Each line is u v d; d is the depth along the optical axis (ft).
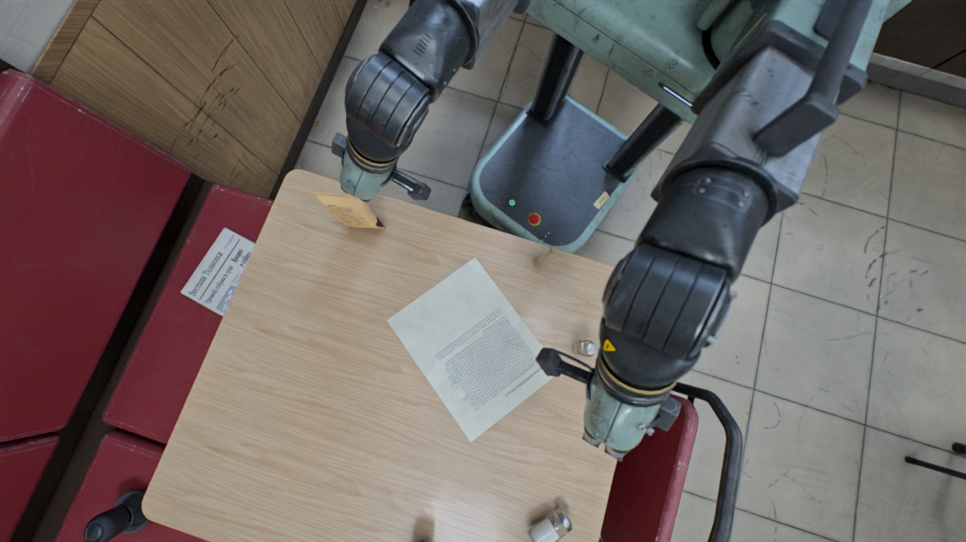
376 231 2.366
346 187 1.388
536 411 2.183
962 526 4.381
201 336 3.098
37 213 2.203
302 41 4.419
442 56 1.027
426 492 2.091
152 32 2.747
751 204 0.749
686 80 1.804
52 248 2.324
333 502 2.072
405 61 1.016
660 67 1.835
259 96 4.010
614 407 0.941
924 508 4.409
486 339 2.253
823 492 4.419
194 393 2.164
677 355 0.699
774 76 0.889
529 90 5.333
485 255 2.351
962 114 5.402
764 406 4.588
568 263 2.352
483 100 5.289
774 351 4.715
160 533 2.824
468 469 2.118
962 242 5.037
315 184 2.416
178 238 3.438
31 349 2.373
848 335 4.772
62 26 2.233
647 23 1.800
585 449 2.150
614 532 2.278
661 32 1.792
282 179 4.864
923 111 5.399
